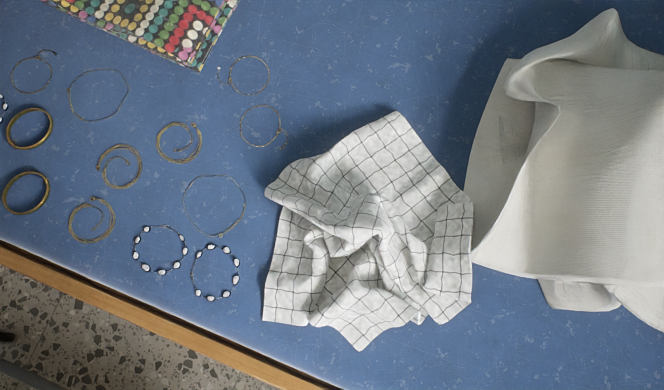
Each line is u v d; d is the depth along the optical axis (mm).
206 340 906
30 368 1246
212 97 854
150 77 868
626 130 674
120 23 845
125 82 868
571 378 736
